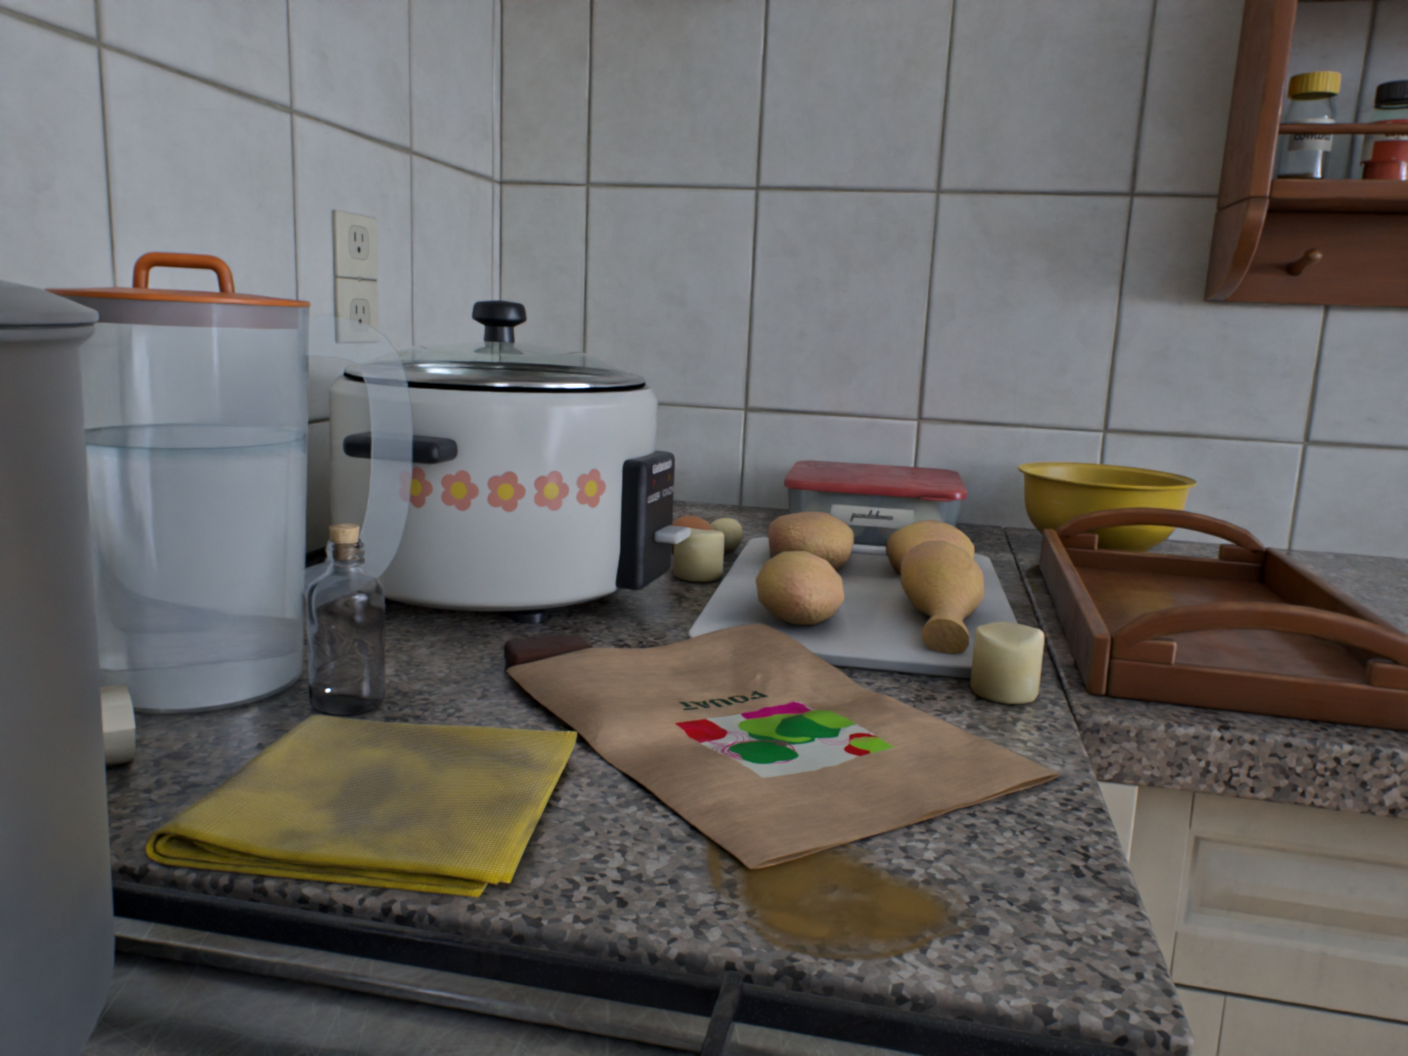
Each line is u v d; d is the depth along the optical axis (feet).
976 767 1.748
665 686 2.048
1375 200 3.238
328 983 1.227
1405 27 3.471
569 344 4.222
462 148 3.814
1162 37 3.615
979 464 3.977
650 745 1.782
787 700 2.018
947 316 3.910
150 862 1.364
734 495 4.191
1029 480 3.516
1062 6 3.660
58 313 0.789
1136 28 3.626
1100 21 3.644
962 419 3.962
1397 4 3.465
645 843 1.464
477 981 1.218
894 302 3.940
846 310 3.980
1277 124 3.226
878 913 1.314
